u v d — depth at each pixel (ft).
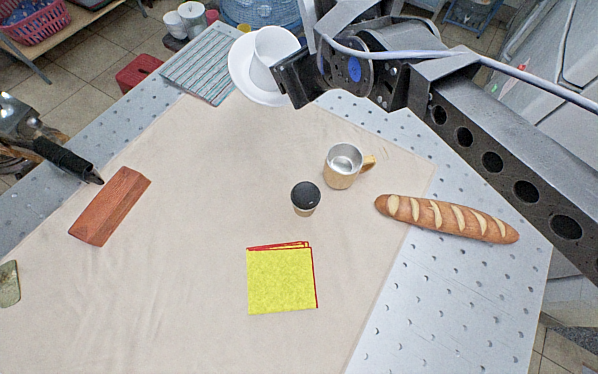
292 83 1.304
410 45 0.751
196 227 2.150
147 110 2.648
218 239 2.113
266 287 1.948
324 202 2.274
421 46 0.749
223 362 1.763
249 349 1.799
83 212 2.006
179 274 1.992
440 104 0.703
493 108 0.650
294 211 2.232
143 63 5.338
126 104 2.673
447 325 1.897
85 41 7.258
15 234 2.088
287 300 1.912
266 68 1.454
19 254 2.022
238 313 1.891
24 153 4.846
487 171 0.641
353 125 2.636
